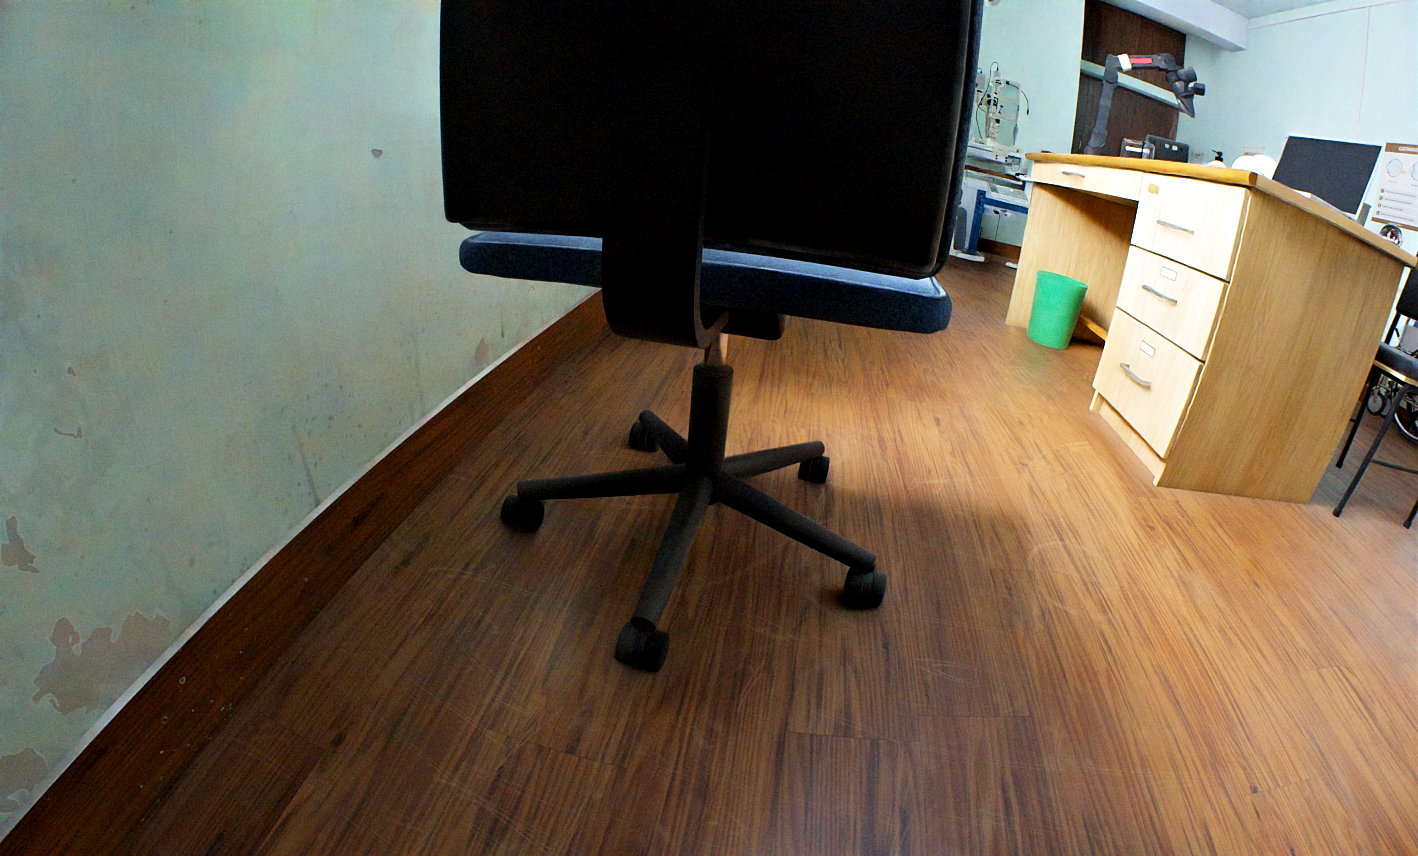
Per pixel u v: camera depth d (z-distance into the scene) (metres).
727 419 0.747
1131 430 1.199
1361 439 1.418
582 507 0.876
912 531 0.872
